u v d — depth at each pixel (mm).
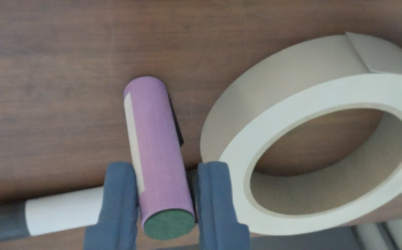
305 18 200
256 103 202
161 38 193
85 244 148
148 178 171
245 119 203
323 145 263
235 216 162
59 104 207
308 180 275
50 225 237
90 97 208
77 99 207
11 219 234
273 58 209
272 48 208
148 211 164
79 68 196
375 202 265
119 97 211
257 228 261
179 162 179
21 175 234
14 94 199
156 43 194
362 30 210
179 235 173
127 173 178
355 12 203
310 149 263
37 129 215
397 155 245
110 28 185
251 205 244
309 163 272
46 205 238
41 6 174
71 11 177
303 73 198
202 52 202
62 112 210
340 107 204
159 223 165
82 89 204
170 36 193
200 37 197
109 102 212
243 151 212
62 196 241
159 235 171
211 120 225
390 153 250
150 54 198
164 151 178
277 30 202
